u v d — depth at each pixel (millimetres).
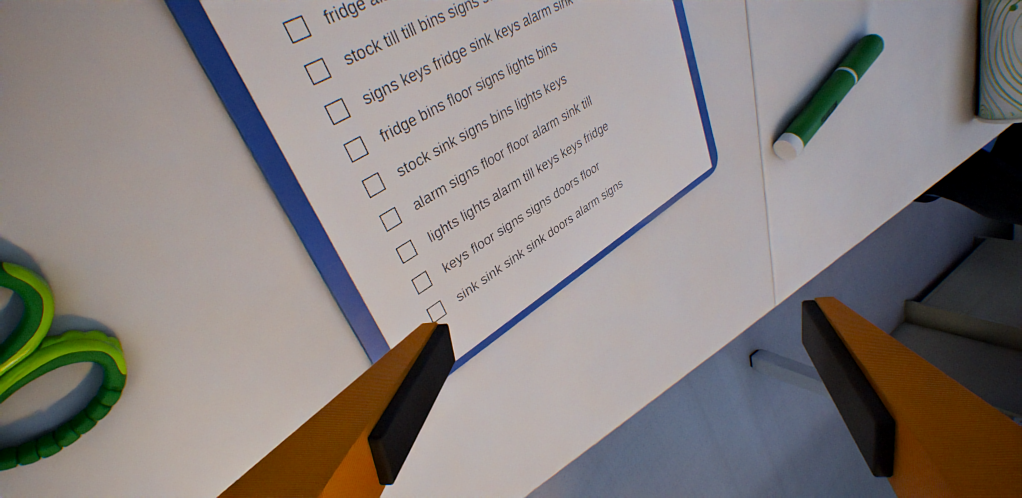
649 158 332
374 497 80
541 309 312
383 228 251
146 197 205
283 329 239
